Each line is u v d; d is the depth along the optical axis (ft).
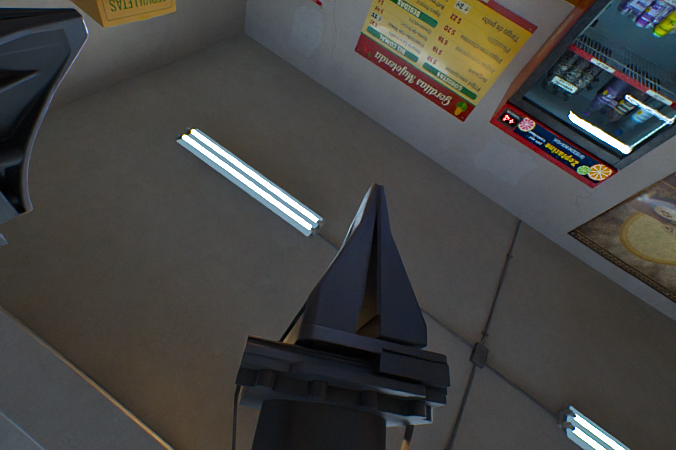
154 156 7.668
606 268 9.781
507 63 7.861
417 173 9.980
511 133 6.542
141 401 5.226
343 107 10.652
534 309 8.485
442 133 9.817
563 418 6.973
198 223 7.098
